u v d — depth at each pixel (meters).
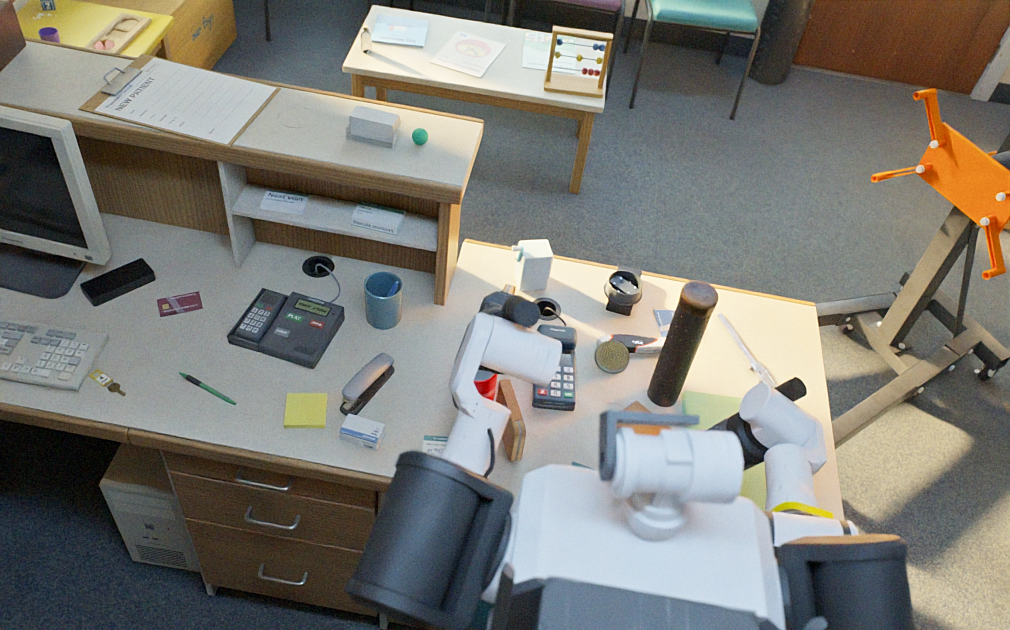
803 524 1.095
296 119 1.723
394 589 0.779
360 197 1.816
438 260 1.782
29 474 2.310
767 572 0.814
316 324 1.750
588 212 3.339
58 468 2.331
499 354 1.090
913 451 2.700
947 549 2.466
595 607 0.752
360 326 1.812
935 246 2.544
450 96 3.169
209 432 1.591
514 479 1.594
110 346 1.703
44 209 1.658
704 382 1.810
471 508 0.836
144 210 1.939
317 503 1.697
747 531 0.839
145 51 2.873
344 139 1.695
